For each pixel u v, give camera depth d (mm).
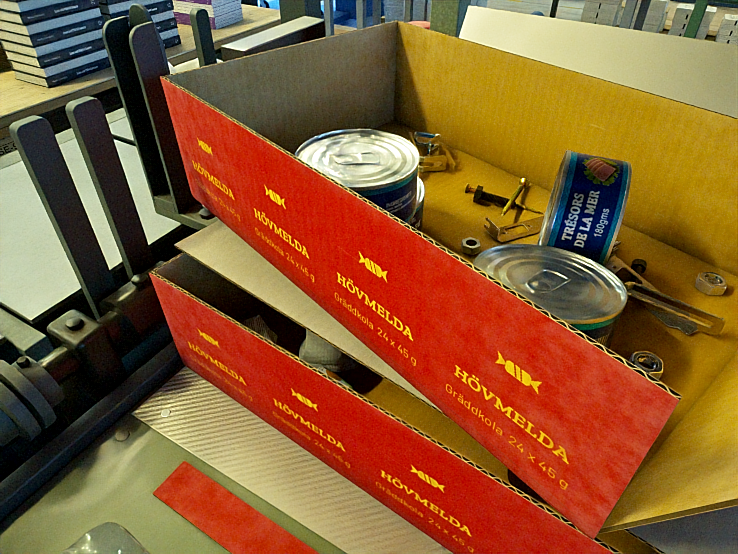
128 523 357
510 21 654
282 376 350
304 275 355
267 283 379
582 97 410
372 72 534
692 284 372
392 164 350
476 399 260
